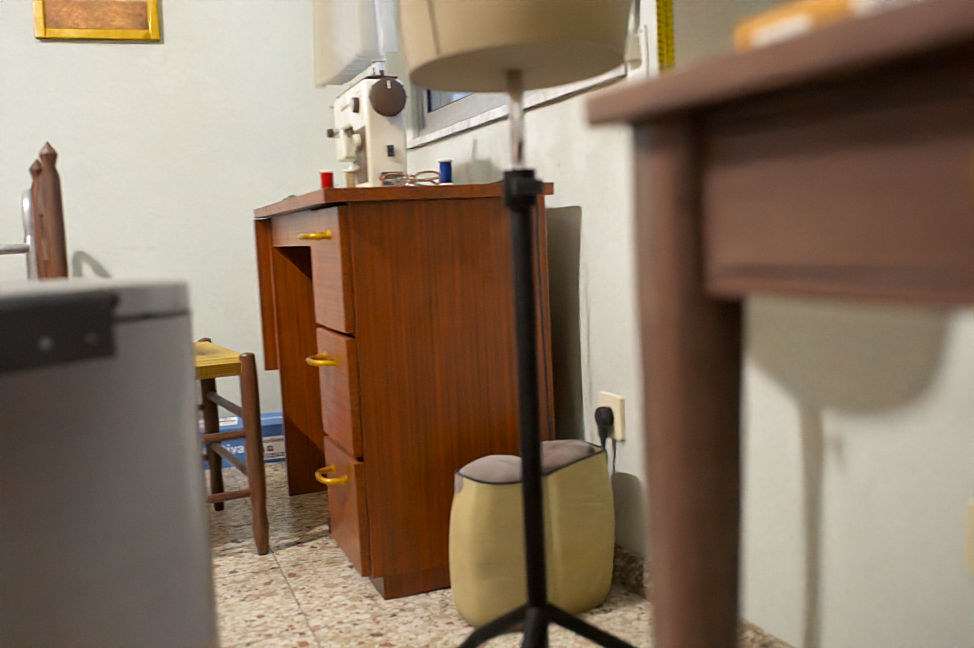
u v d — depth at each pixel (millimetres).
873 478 1080
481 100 2192
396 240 1589
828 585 1167
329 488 1823
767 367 1248
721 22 1274
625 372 1610
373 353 1590
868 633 1106
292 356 2324
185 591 829
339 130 2118
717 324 561
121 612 774
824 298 455
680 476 566
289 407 2332
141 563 790
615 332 1631
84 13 2654
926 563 1013
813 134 449
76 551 740
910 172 395
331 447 1768
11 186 2628
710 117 529
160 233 2802
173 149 2796
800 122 457
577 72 1075
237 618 1593
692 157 544
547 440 1737
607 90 560
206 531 855
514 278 1067
